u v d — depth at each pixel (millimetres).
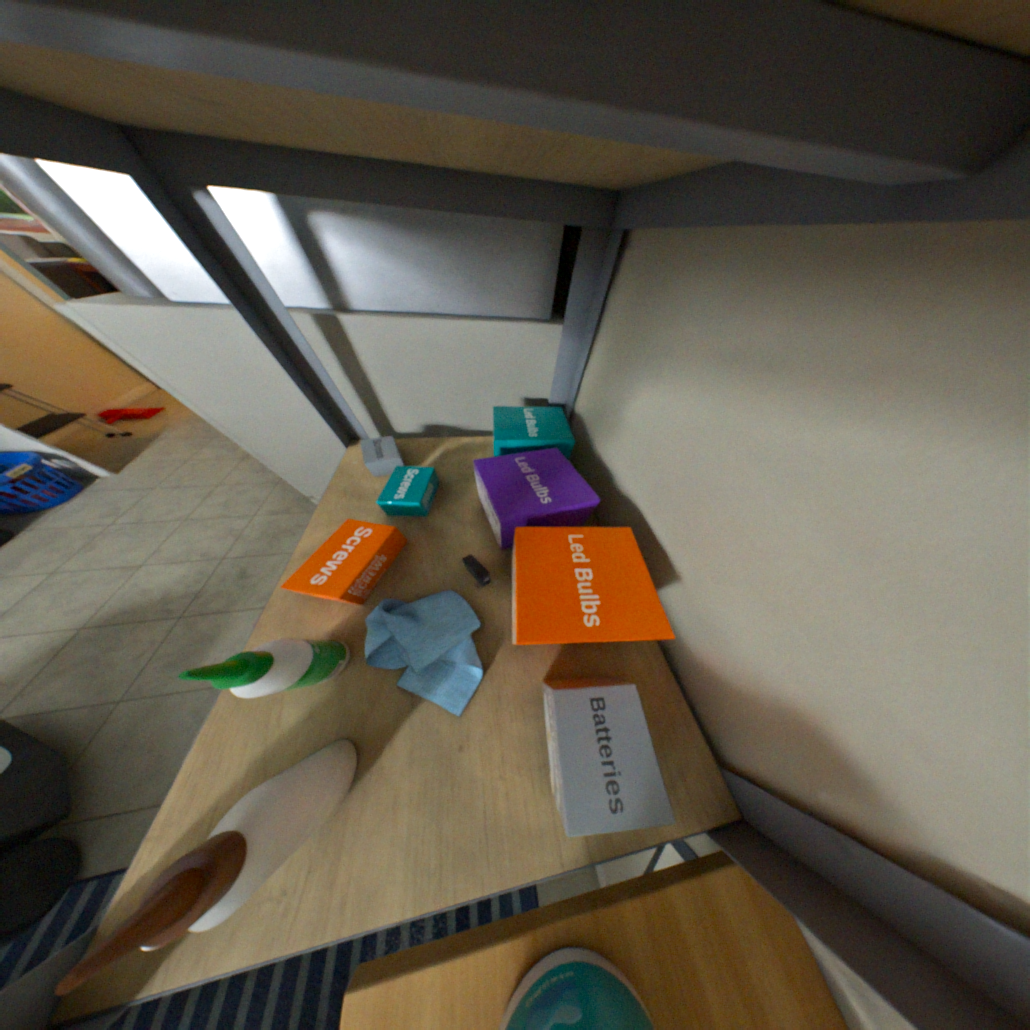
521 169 231
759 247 166
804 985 170
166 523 1316
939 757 117
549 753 217
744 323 180
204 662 923
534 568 243
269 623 285
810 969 174
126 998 146
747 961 174
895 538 123
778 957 176
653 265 260
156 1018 513
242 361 429
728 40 62
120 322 364
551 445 411
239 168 237
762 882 161
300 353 382
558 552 257
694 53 63
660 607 224
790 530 165
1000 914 106
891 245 115
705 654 245
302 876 177
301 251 344
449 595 310
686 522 252
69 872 601
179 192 245
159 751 766
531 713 246
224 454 1718
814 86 69
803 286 147
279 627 283
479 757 223
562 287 508
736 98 69
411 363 469
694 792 217
